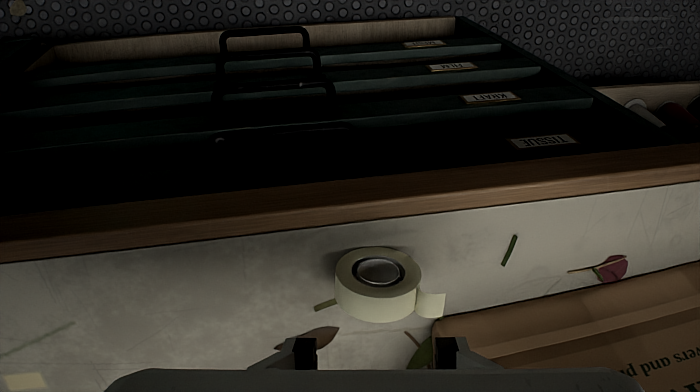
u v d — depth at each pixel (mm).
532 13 1257
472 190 370
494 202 377
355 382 204
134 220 343
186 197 367
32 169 617
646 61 1374
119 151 594
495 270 407
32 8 1047
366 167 515
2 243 322
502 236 393
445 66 795
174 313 370
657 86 1160
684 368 352
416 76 767
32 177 621
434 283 402
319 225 359
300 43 1091
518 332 399
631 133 575
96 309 357
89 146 584
